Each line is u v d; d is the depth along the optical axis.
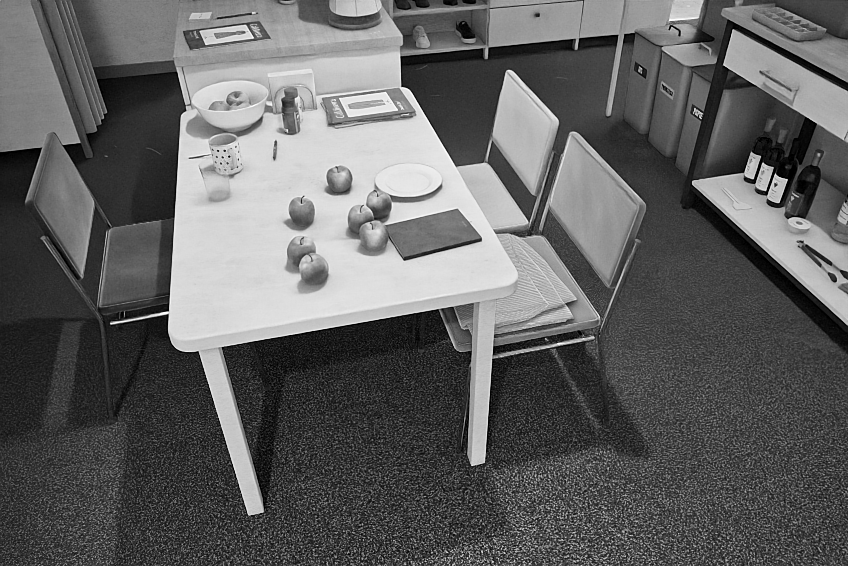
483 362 1.793
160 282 2.051
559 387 2.326
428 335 2.533
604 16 4.721
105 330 1.998
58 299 2.711
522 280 1.993
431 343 2.499
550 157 2.137
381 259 1.661
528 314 1.878
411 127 2.225
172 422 2.217
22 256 2.940
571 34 4.740
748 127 3.216
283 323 1.484
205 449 2.132
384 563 1.833
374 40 2.428
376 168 2.014
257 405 2.272
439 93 4.265
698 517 1.934
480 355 1.774
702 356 2.438
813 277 2.531
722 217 2.929
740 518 1.931
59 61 3.322
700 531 1.900
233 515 1.949
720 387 2.321
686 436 2.159
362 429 2.190
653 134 3.669
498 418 2.221
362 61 2.473
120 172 3.509
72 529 1.918
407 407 2.260
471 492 2.004
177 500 1.989
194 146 2.131
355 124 2.235
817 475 2.042
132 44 4.413
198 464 2.088
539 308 1.900
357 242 1.718
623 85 4.345
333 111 2.281
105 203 3.274
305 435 2.172
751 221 2.826
